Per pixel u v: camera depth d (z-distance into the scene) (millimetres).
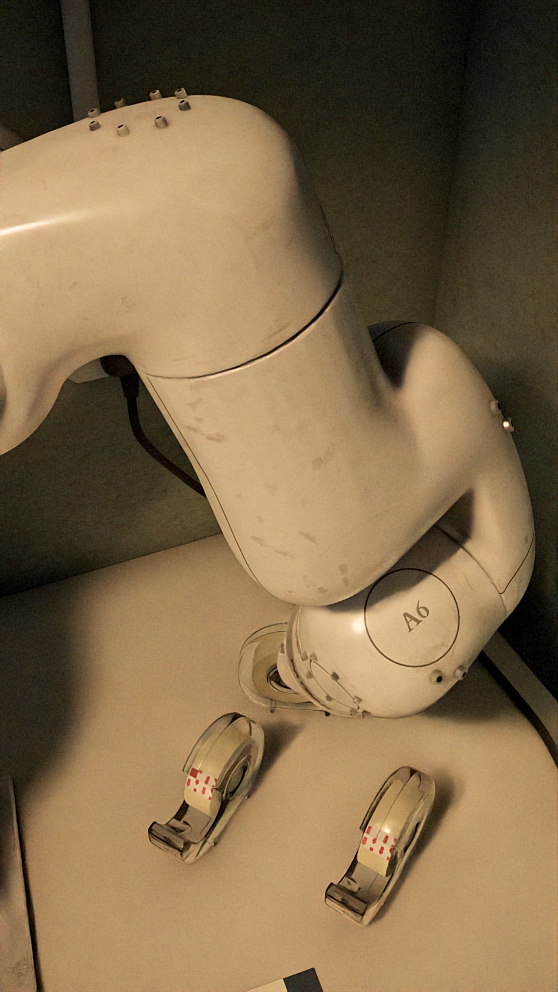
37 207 249
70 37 505
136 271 256
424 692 395
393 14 600
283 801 612
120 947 534
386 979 522
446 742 650
